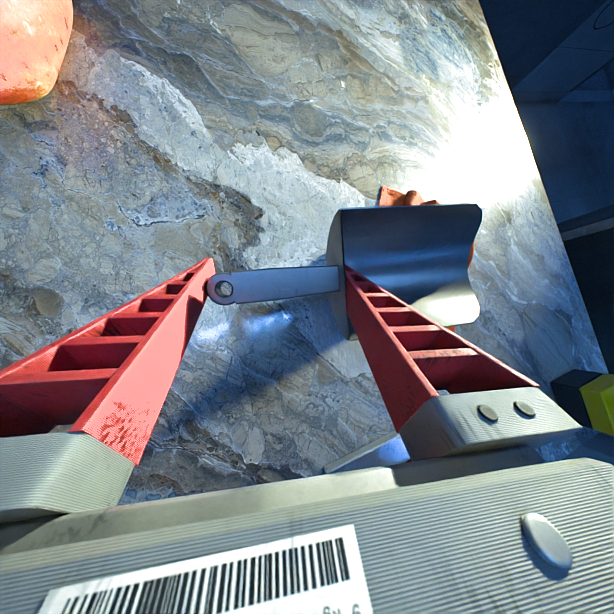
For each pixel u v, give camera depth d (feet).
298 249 0.855
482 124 1.188
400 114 1.055
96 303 0.676
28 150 0.676
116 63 0.765
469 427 0.165
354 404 0.842
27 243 0.650
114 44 0.771
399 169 1.017
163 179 0.762
